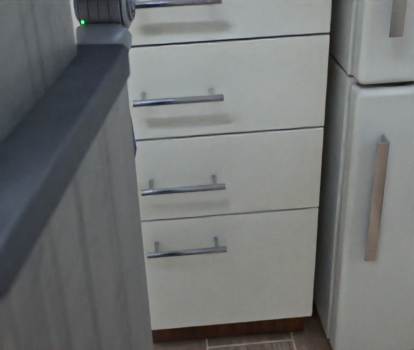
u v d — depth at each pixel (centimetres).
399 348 130.0
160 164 112.6
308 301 130.6
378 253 117.7
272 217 119.9
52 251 20.6
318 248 138.5
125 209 31.7
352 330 126.6
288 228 121.4
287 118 110.2
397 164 108.8
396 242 116.8
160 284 125.5
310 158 114.4
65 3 28.4
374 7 95.2
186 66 104.2
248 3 100.0
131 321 33.5
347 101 109.4
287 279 127.4
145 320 37.6
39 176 19.2
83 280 24.3
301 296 129.8
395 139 106.4
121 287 31.0
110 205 28.5
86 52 30.4
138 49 102.2
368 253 113.3
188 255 122.6
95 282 26.0
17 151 20.8
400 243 117.0
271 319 141.3
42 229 19.1
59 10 27.5
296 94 108.2
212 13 100.4
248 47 103.5
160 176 113.8
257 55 104.3
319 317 147.5
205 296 127.9
